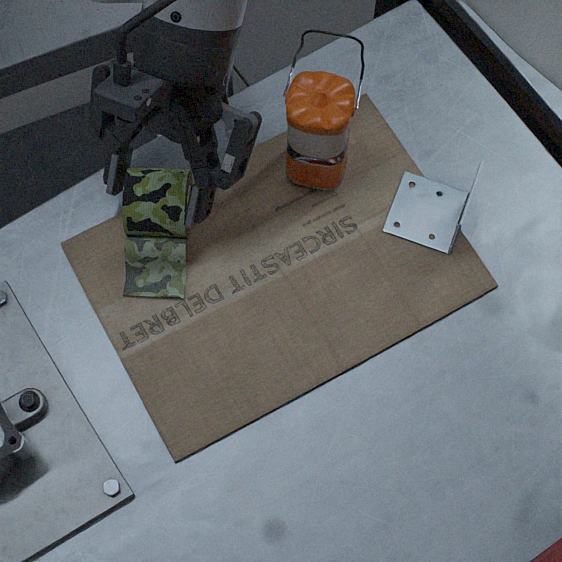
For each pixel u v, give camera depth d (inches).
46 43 40.33
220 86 30.01
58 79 78.12
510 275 33.65
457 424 31.76
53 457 31.04
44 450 31.12
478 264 33.62
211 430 31.55
